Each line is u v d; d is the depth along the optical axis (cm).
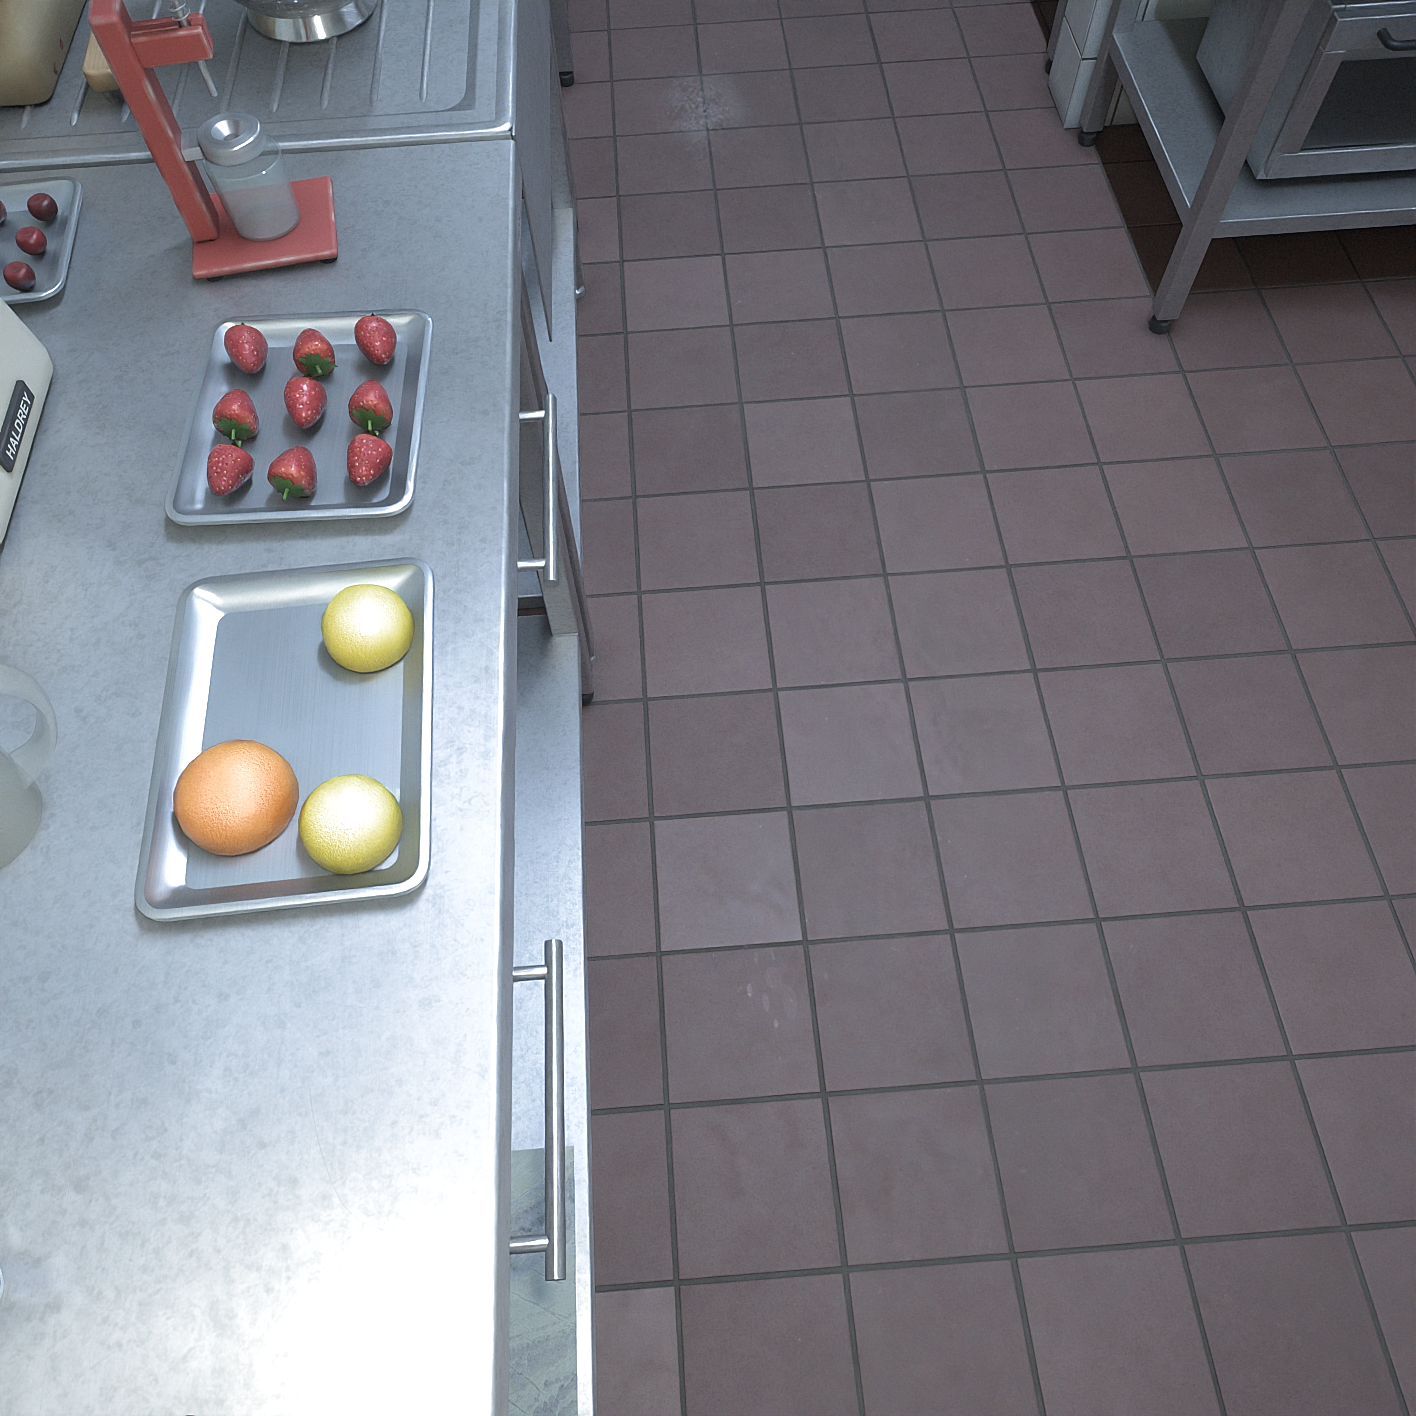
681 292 220.8
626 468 198.9
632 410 205.9
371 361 85.0
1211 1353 130.6
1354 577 183.7
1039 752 169.4
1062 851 161.5
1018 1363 130.6
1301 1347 130.7
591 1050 149.3
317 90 104.9
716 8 269.1
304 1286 55.3
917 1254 136.4
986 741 170.5
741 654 179.2
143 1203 57.4
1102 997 151.1
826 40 261.5
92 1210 57.3
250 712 71.3
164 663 73.5
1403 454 196.2
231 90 105.0
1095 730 171.0
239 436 81.7
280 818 66.4
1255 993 150.9
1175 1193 139.0
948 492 194.5
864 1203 139.3
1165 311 206.9
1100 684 174.9
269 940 64.1
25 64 101.0
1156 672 175.7
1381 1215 137.3
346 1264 55.8
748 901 158.9
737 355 212.0
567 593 149.7
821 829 164.1
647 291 221.2
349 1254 56.0
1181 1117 143.4
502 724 70.8
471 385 85.2
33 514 80.0
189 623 73.6
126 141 100.7
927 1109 144.6
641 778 168.8
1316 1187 139.0
